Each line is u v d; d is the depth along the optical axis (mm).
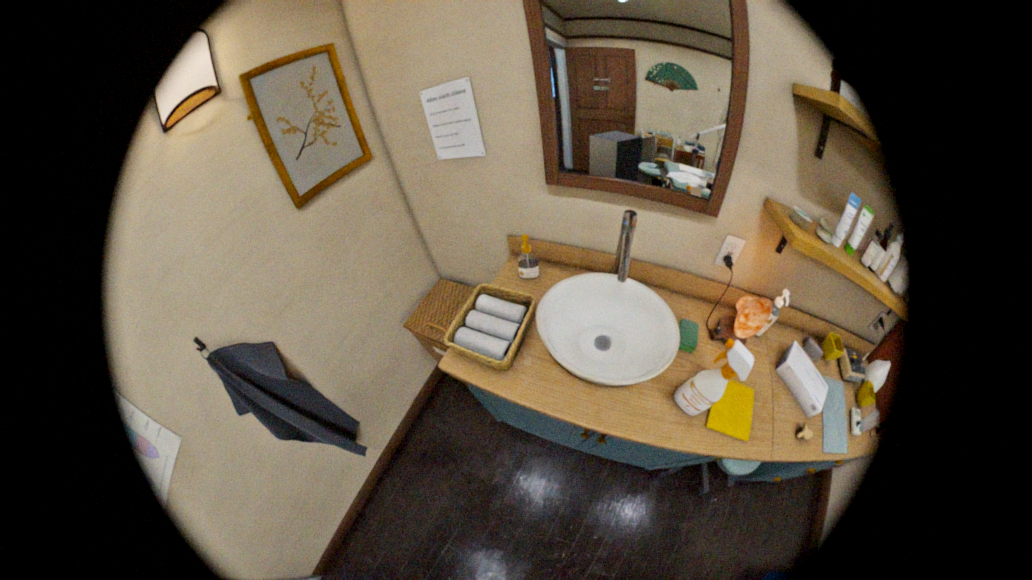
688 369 520
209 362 304
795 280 387
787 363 361
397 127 705
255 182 397
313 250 660
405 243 1069
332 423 792
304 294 659
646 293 580
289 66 303
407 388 1293
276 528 390
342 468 856
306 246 631
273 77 280
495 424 1313
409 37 411
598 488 953
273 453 513
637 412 487
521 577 649
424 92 560
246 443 408
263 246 482
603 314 659
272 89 301
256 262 470
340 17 322
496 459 1166
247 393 409
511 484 1054
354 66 504
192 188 206
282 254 553
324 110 500
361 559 677
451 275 1302
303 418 581
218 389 343
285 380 595
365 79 562
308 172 549
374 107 657
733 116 256
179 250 210
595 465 1048
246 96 235
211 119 174
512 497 1001
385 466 1156
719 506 623
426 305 1181
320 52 357
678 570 442
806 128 143
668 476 882
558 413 529
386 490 1050
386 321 1066
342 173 660
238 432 387
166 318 179
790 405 317
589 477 1008
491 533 860
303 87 390
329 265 736
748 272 499
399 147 777
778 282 439
